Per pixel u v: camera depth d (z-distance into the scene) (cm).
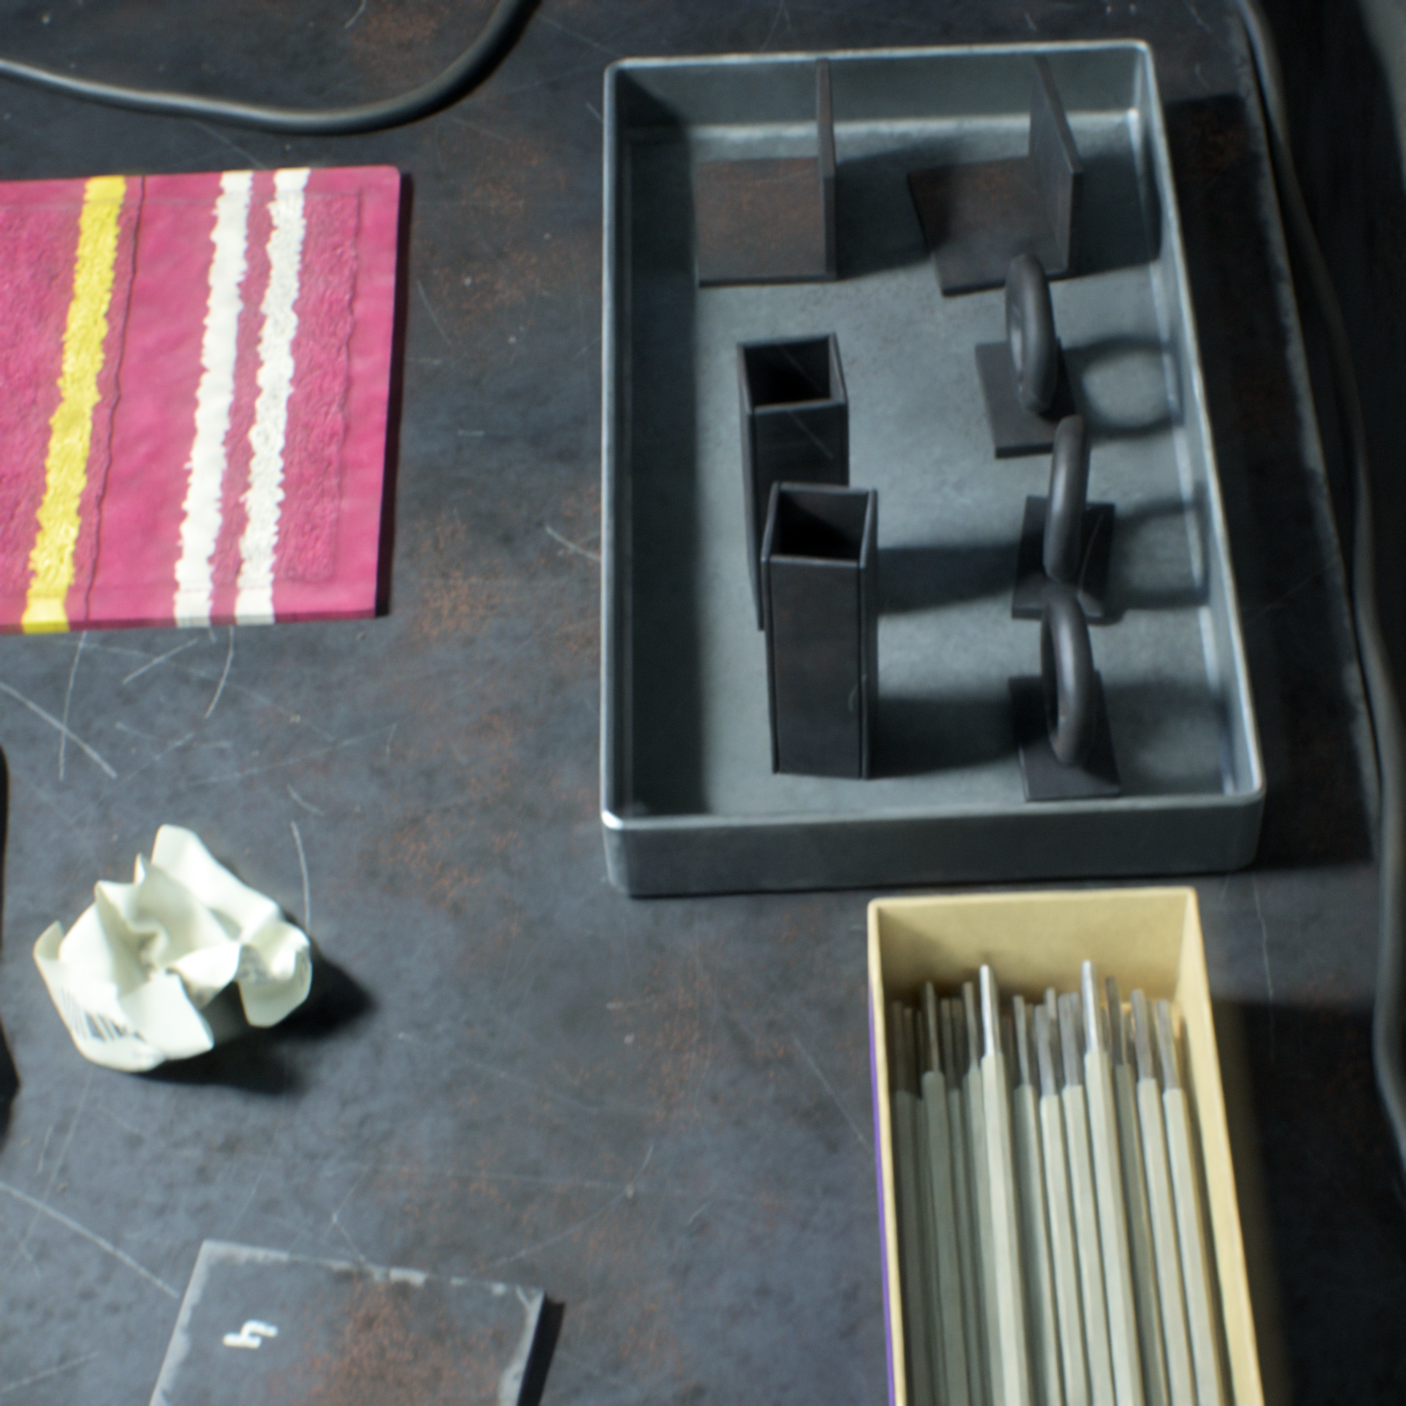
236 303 91.4
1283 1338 71.6
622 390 88.9
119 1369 71.7
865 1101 75.5
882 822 77.0
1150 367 89.2
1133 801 76.9
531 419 89.0
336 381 89.4
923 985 74.1
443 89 96.5
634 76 93.7
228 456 87.8
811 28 98.8
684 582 84.8
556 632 84.4
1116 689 82.3
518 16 99.4
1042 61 91.0
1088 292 91.1
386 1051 76.6
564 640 84.2
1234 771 80.4
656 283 91.6
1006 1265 69.5
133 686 83.5
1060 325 90.3
